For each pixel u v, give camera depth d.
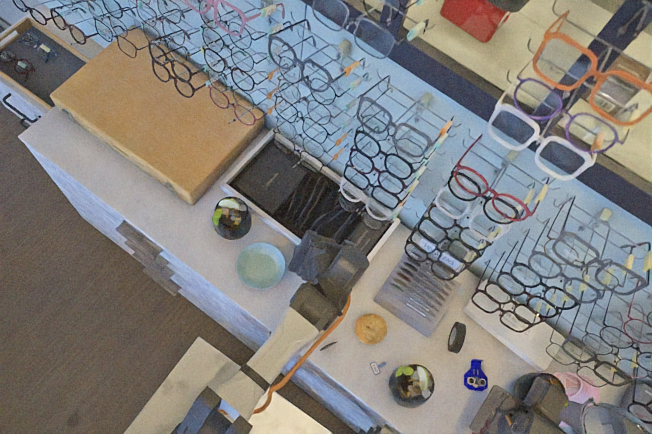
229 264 1.354
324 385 1.439
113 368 1.955
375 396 1.269
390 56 0.958
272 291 1.339
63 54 1.841
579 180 0.904
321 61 1.136
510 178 1.046
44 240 2.107
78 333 1.989
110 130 1.384
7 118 2.288
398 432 1.280
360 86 1.118
